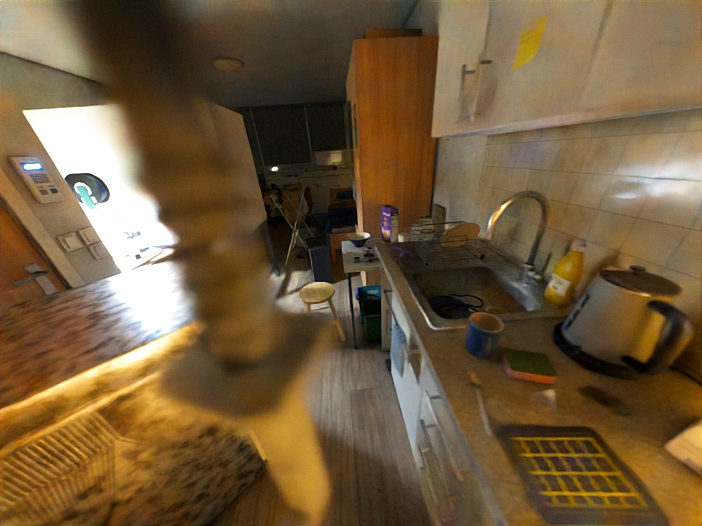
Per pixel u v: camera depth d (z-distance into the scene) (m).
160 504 0.782
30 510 0.552
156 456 0.726
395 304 1.105
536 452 0.402
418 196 1.872
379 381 1.543
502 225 1.104
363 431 1.272
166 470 0.763
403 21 2.116
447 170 1.612
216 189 0.064
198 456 0.832
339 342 1.887
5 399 0.503
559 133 0.784
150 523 0.777
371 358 1.719
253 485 1.092
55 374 0.557
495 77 0.660
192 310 0.079
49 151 1.665
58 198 1.120
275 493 1.061
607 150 0.652
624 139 0.612
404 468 1.112
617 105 0.402
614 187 0.644
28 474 0.541
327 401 1.441
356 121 1.659
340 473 1.111
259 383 0.087
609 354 0.514
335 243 3.109
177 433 0.753
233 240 0.071
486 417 0.458
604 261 0.686
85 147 1.673
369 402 1.418
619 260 0.649
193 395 0.084
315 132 5.300
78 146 1.666
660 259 0.565
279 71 3.103
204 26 1.968
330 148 5.475
